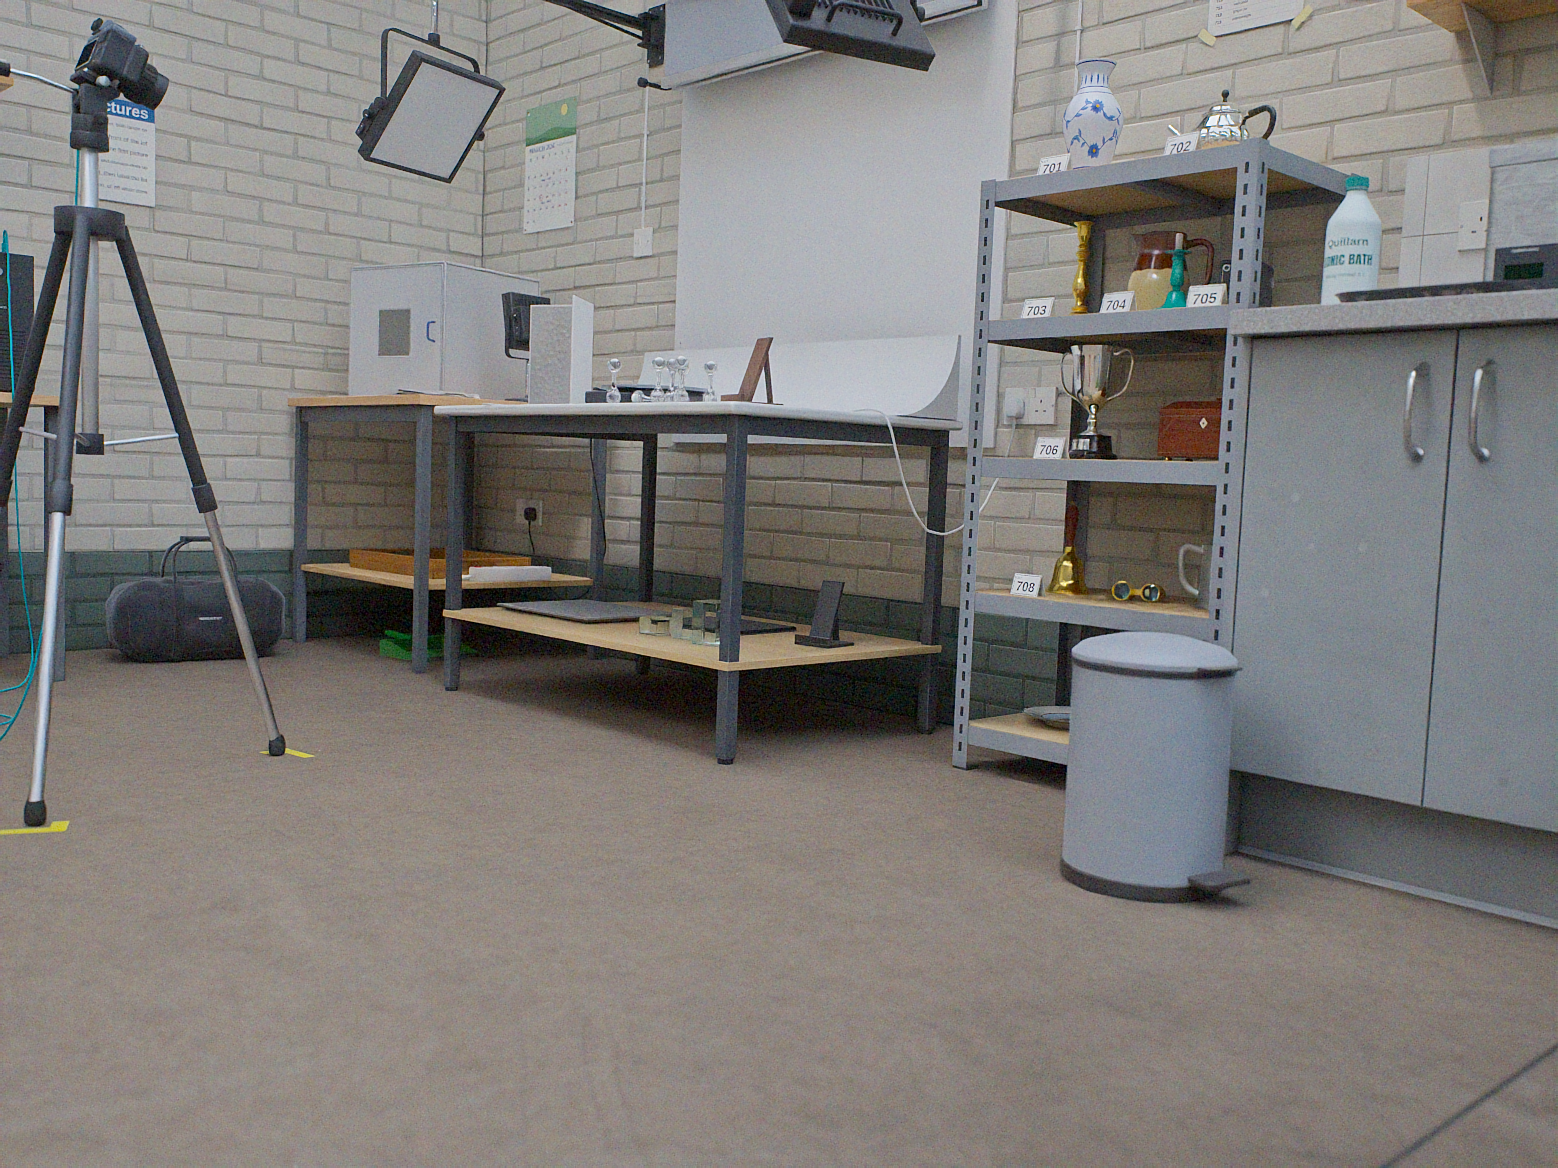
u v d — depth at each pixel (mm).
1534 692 2021
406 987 1653
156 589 4045
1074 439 2987
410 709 3488
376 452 4884
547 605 3823
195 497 2737
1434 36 2668
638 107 4423
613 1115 1347
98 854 2147
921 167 3571
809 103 3855
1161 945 1912
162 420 4386
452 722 3336
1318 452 2242
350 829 2343
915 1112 1379
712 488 4210
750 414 2913
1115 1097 1432
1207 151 2570
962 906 2050
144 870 2074
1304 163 2617
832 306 3810
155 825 2323
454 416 3726
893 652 3300
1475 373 2032
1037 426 3349
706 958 1789
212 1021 1535
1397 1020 1676
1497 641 2055
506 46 4955
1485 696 2069
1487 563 2062
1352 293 2191
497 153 5014
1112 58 3177
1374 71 2750
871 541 3748
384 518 4924
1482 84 2607
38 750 2309
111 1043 1469
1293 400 2270
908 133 3599
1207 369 3022
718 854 2276
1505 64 2578
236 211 4490
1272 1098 1445
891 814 2593
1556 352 1989
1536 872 2086
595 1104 1369
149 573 4400
